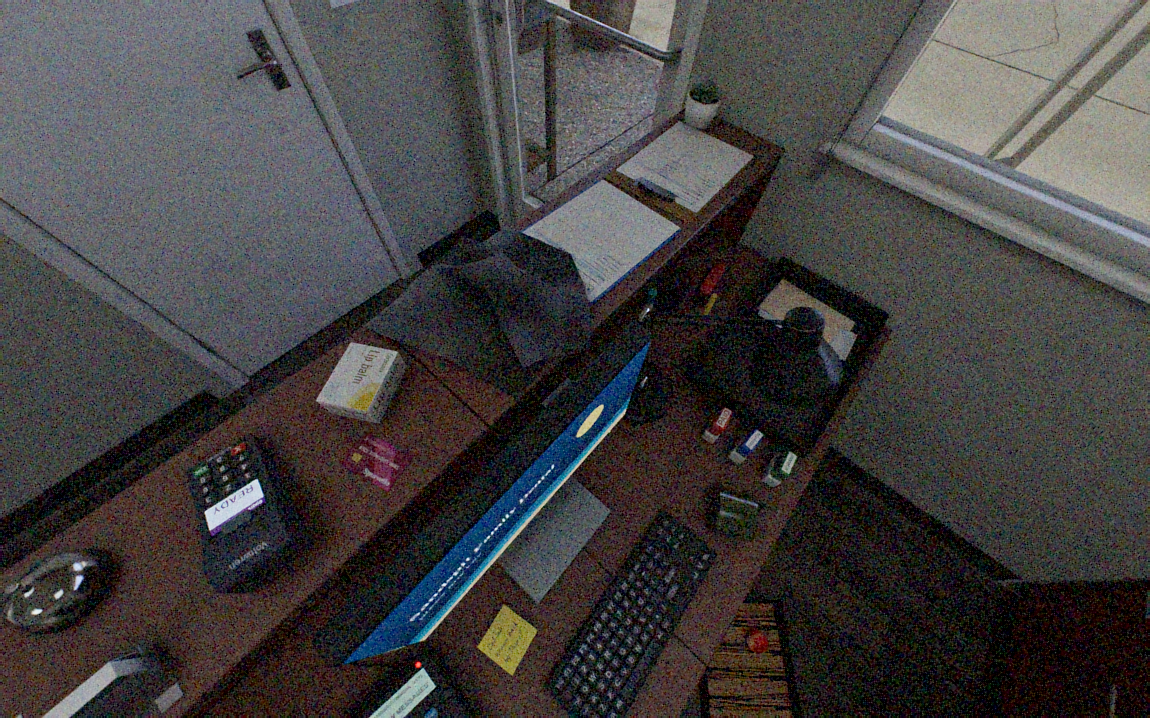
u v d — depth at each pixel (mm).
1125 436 954
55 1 876
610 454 908
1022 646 1291
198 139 1182
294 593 482
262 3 1118
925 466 1395
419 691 630
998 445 1174
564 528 812
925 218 938
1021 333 959
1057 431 1045
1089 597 1220
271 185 1393
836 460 1665
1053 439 1064
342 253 1750
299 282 1678
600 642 711
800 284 1199
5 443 1241
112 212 1134
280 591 482
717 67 1023
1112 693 994
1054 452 1083
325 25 1238
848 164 949
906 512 1591
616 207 862
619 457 906
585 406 519
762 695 1292
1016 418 1092
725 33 964
